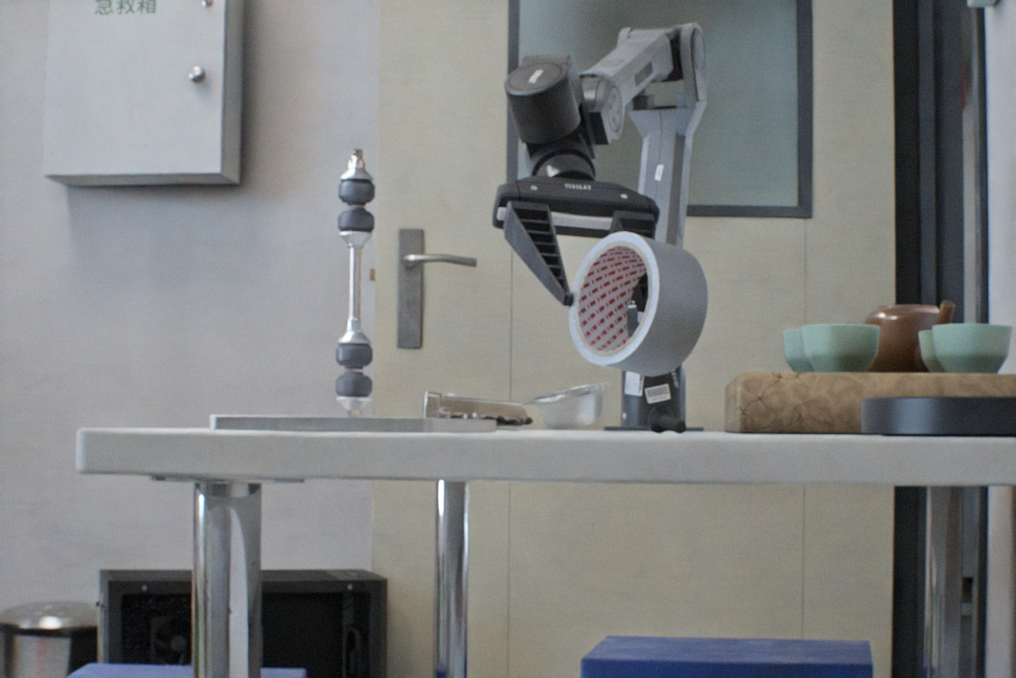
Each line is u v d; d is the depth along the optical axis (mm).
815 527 3227
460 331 3247
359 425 985
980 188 2290
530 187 1585
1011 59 2116
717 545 3228
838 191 3249
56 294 3605
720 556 3227
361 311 3553
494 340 3246
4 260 3616
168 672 2053
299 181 3572
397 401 3244
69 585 3580
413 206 3257
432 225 3255
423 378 3245
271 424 991
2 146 3626
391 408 3244
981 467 941
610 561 3229
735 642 2426
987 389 1306
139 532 3572
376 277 3253
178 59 3446
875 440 947
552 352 3244
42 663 3287
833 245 3245
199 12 3447
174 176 3469
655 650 2336
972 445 942
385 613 3061
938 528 2034
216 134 3434
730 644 2403
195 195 3589
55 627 3281
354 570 3224
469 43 3266
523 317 3247
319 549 3542
